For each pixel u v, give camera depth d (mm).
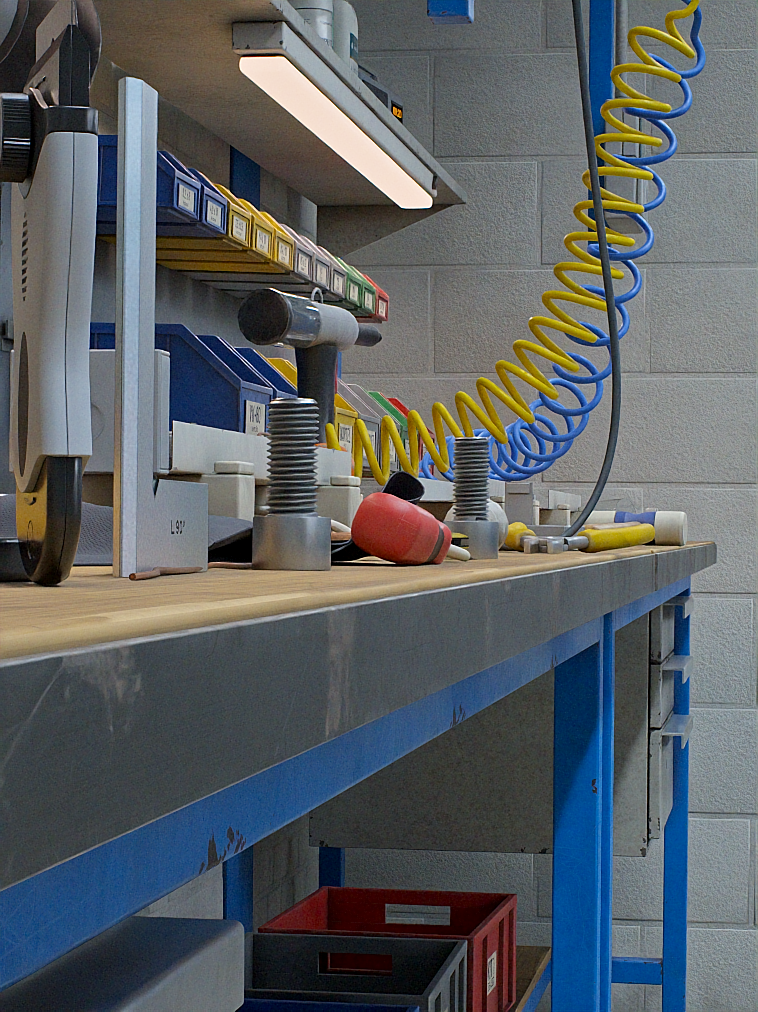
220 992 640
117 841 573
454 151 4460
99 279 2739
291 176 3868
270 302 2271
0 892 487
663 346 4394
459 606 851
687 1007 4375
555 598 1211
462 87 4460
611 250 2457
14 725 358
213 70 2974
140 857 593
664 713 3783
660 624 3676
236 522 1165
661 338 4395
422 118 4471
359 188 3997
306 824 4385
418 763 3733
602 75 4145
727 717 4369
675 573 2570
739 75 4375
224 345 2548
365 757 914
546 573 1165
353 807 3749
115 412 759
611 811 2251
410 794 3734
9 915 493
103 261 2755
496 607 961
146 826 599
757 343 4366
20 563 675
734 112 4377
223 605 510
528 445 2763
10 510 1117
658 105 2199
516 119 4442
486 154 4451
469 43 4458
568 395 4422
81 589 608
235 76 3012
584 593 1388
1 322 2397
